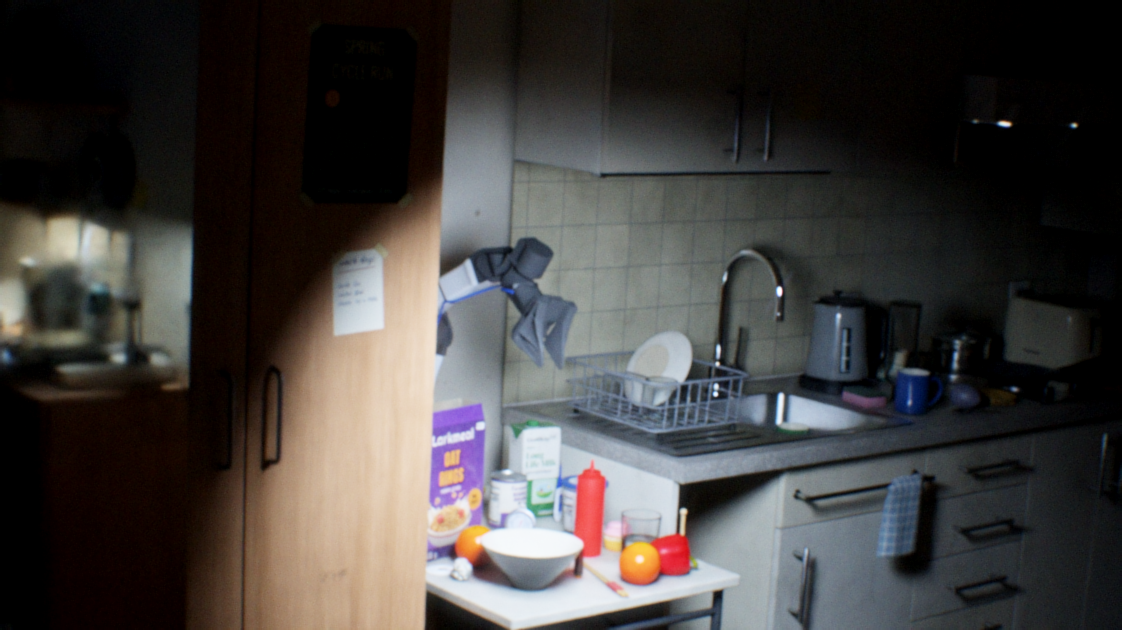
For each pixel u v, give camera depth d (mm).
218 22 3064
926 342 5216
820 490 4191
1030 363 5130
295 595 3331
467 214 4204
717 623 3740
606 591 3580
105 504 3067
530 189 4288
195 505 3179
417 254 3382
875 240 5022
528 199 4289
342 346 3314
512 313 4312
